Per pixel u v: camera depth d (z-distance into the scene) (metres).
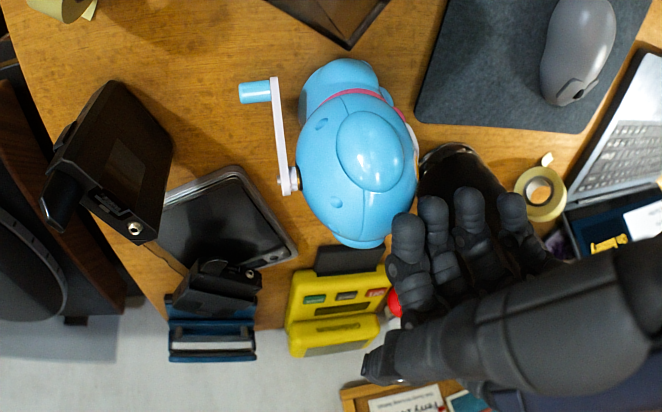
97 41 0.141
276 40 0.171
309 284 0.328
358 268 0.351
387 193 0.134
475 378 0.073
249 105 0.198
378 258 0.345
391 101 0.197
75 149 0.114
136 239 0.150
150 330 0.452
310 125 0.151
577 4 0.161
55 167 0.108
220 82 0.182
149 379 0.398
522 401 0.067
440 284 0.136
